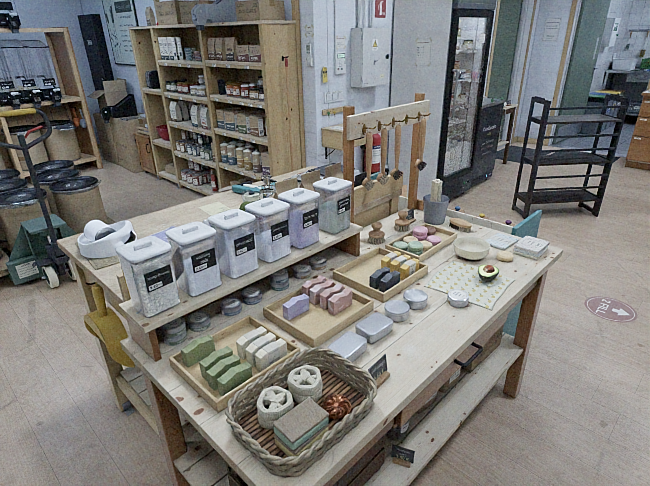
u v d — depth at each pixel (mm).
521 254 1729
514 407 2037
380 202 2086
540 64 6246
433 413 1635
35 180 2722
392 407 1048
